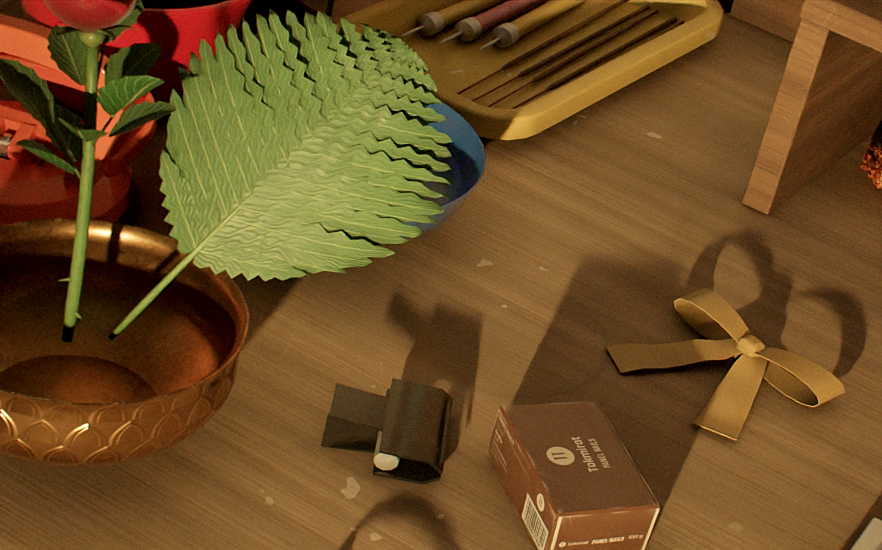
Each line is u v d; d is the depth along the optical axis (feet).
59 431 2.533
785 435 3.050
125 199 3.105
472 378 3.008
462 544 2.701
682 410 3.049
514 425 2.789
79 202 2.593
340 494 2.734
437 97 3.550
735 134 3.801
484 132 3.539
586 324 3.185
